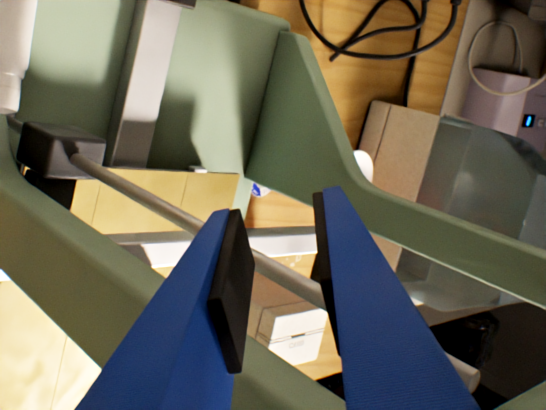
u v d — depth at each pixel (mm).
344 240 86
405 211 564
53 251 282
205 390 74
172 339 71
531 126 1145
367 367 56
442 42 1050
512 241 500
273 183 680
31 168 366
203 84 643
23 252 302
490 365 3062
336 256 82
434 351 56
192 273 88
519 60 1268
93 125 566
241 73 676
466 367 190
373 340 60
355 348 60
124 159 575
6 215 319
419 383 52
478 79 1132
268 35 690
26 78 513
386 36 938
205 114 654
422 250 549
